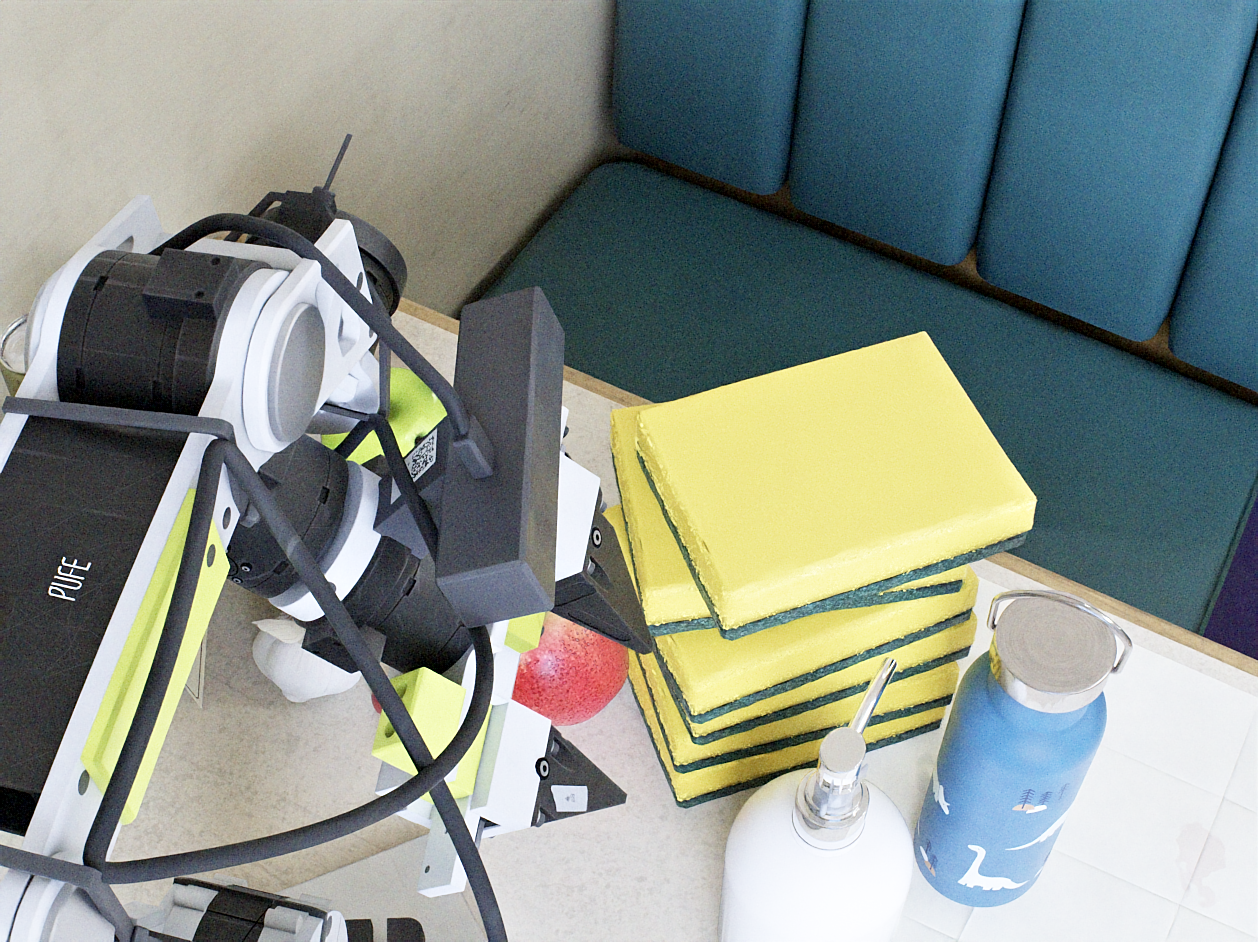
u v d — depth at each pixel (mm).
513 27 1431
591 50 1589
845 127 1491
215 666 936
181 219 1117
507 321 582
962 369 1471
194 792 886
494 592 518
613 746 908
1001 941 836
